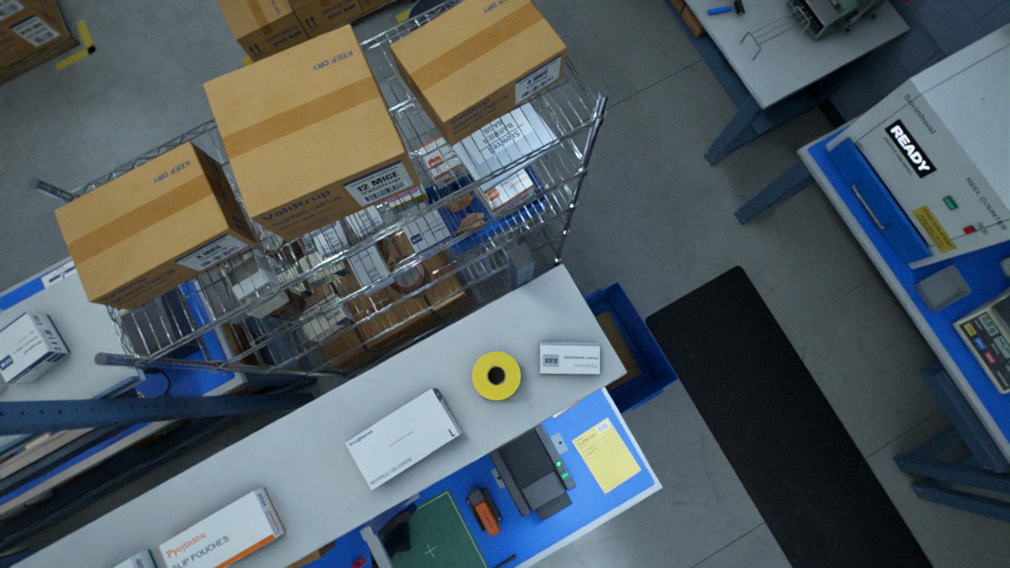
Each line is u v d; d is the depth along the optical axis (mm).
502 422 1395
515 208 1664
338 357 2266
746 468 2780
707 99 3187
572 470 1965
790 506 2741
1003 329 1971
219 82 1159
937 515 2733
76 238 1157
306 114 1142
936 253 1928
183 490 1369
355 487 1367
